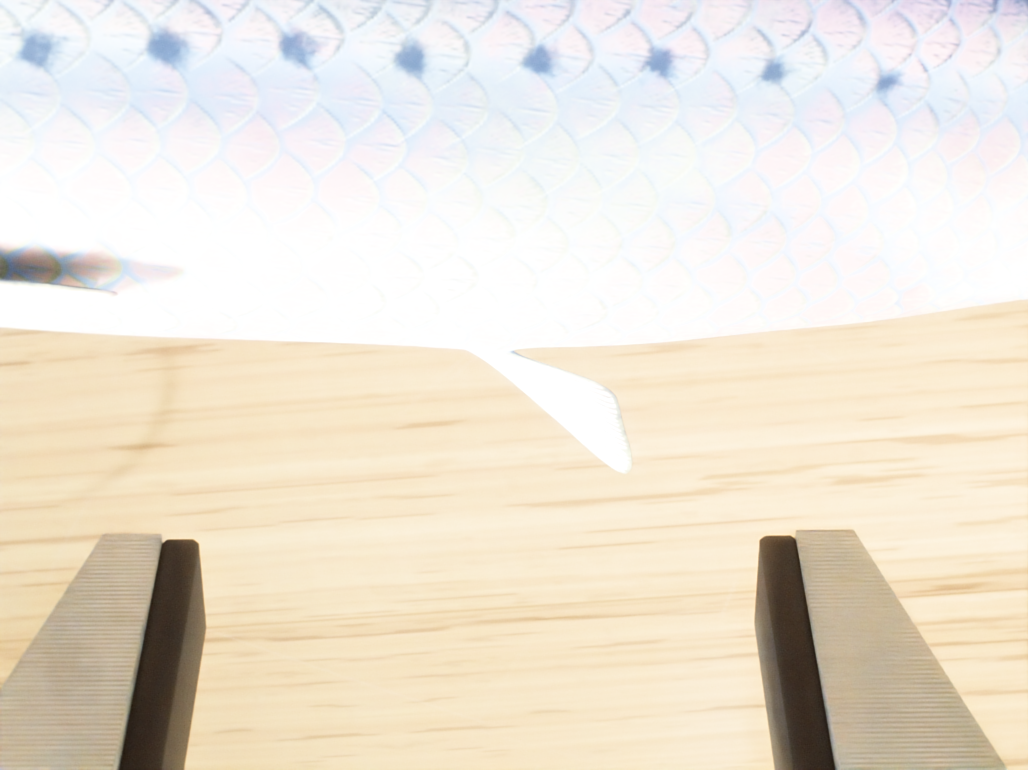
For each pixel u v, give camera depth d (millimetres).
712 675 275
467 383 238
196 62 168
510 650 272
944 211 189
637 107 177
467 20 170
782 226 186
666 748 286
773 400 239
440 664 274
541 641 270
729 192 182
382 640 271
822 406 240
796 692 124
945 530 254
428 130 174
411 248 180
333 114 172
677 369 236
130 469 249
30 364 238
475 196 177
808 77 178
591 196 180
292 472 249
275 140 172
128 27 166
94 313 183
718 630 268
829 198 185
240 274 180
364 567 261
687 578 261
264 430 244
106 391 240
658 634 269
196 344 235
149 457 248
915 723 121
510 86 174
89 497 253
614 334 193
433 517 254
